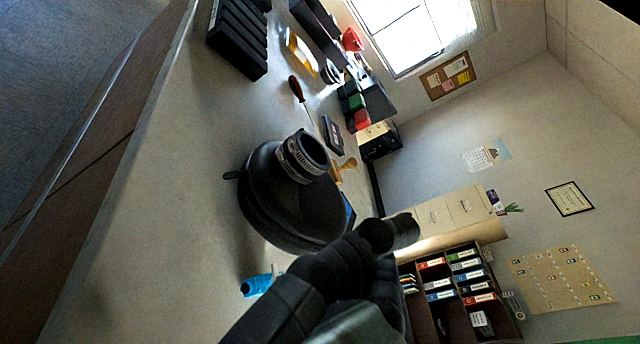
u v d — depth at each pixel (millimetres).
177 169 364
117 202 290
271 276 360
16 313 480
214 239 366
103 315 244
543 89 3586
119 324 251
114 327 247
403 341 126
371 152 4255
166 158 358
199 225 357
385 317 129
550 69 3658
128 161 329
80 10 1537
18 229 775
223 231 383
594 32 2723
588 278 2568
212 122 455
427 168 3961
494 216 2619
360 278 195
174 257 314
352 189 824
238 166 463
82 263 262
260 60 589
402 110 4356
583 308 2516
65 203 649
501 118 3707
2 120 1085
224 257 367
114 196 300
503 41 3613
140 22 1847
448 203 2891
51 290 447
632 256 2507
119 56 1375
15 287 549
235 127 499
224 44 535
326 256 147
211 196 392
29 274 542
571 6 2862
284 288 130
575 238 2753
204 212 371
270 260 433
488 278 2860
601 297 2476
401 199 3960
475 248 2936
